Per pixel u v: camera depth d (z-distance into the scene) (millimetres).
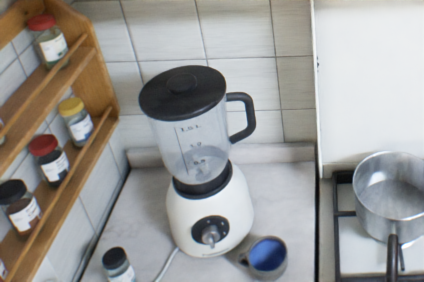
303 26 973
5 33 708
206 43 987
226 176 900
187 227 875
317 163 1174
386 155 1010
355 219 1007
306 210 1016
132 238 963
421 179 1002
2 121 677
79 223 918
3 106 707
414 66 947
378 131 1028
